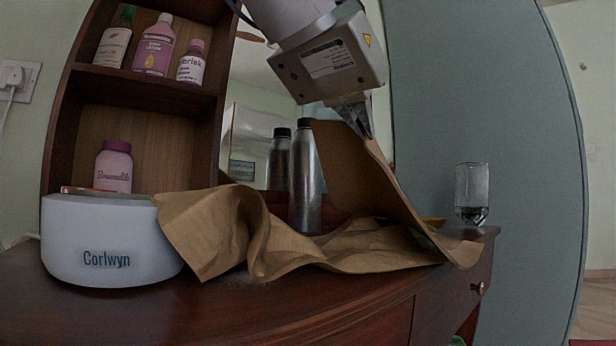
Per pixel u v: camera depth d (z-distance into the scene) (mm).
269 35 199
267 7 174
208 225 148
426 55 862
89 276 105
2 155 215
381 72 214
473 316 558
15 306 53
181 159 446
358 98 250
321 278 201
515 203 598
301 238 284
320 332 130
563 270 450
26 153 254
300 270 224
